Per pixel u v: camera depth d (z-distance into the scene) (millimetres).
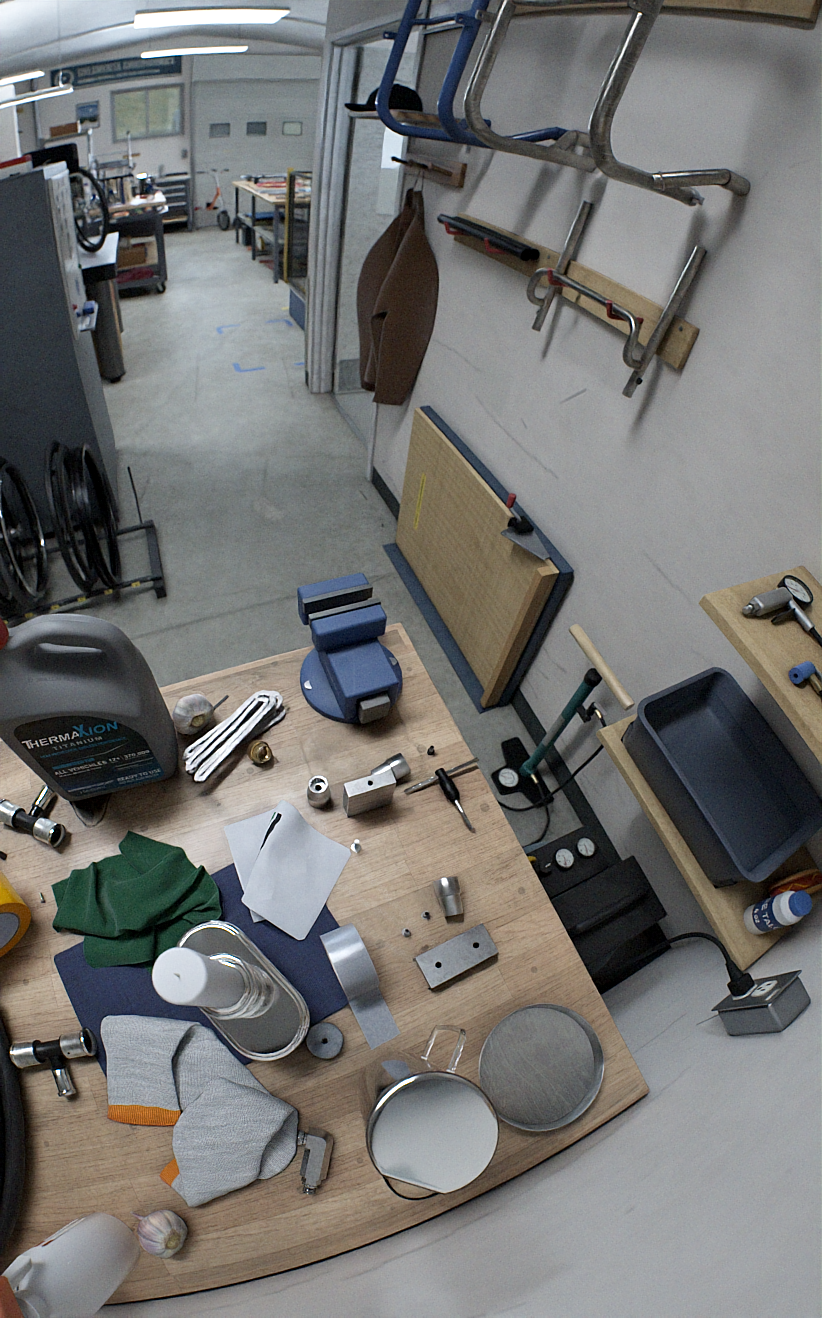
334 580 735
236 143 5454
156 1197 375
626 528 1155
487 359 1414
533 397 1296
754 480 815
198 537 2187
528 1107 482
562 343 1127
